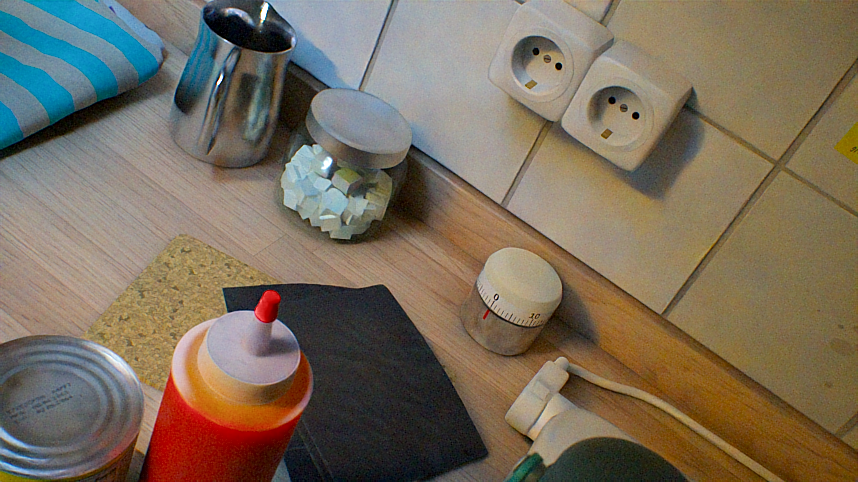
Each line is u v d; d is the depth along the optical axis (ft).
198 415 1.126
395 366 1.942
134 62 2.275
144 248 1.958
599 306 2.260
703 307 2.151
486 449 1.875
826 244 1.944
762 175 1.948
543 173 2.210
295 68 2.446
